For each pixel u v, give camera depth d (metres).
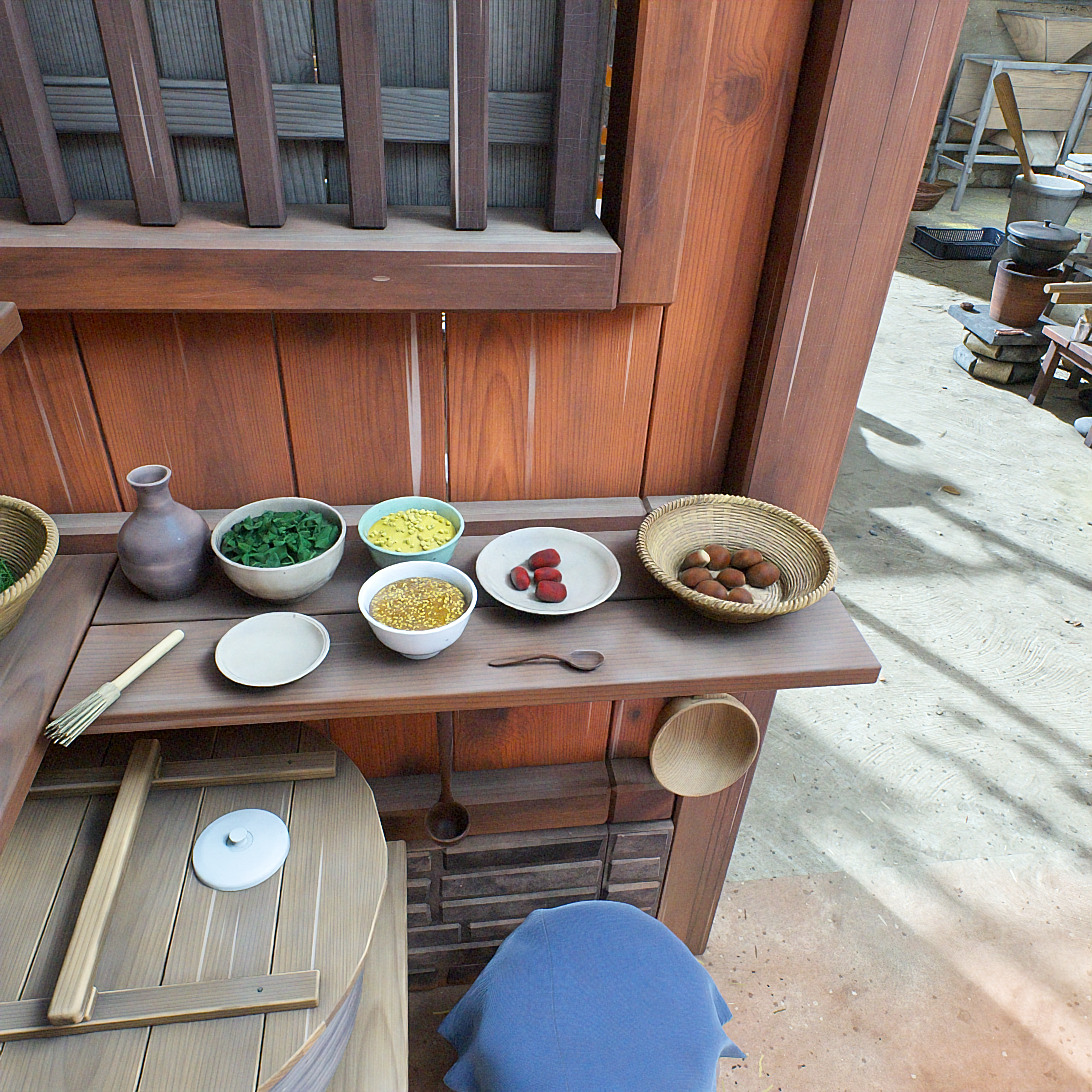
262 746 1.014
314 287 0.853
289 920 0.840
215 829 0.905
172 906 0.846
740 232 0.946
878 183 0.871
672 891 1.547
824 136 0.838
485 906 1.472
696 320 0.998
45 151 0.795
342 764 0.998
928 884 1.846
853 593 2.669
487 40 0.794
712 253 0.955
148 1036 0.749
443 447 1.045
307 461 1.029
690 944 1.659
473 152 0.844
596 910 1.263
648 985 1.166
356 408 0.999
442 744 1.168
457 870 1.415
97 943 0.765
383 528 0.927
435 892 1.441
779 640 0.884
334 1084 1.012
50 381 0.934
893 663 2.416
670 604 0.922
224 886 0.859
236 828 0.890
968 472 3.335
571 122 0.841
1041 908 1.814
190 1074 0.725
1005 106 4.808
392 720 1.294
